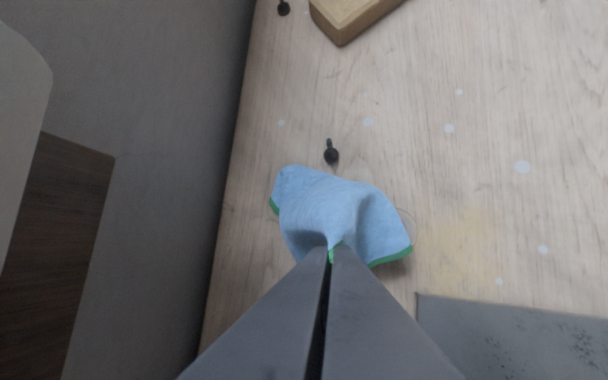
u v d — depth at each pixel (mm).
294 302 53
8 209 67
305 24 315
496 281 226
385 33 293
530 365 201
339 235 109
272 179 283
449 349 212
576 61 250
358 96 284
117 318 184
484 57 267
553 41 258
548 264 221
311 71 301
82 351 160
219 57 292
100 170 143
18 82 64
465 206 242
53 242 122
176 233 241
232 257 273
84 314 159
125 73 175
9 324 108
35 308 117
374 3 271
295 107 295
